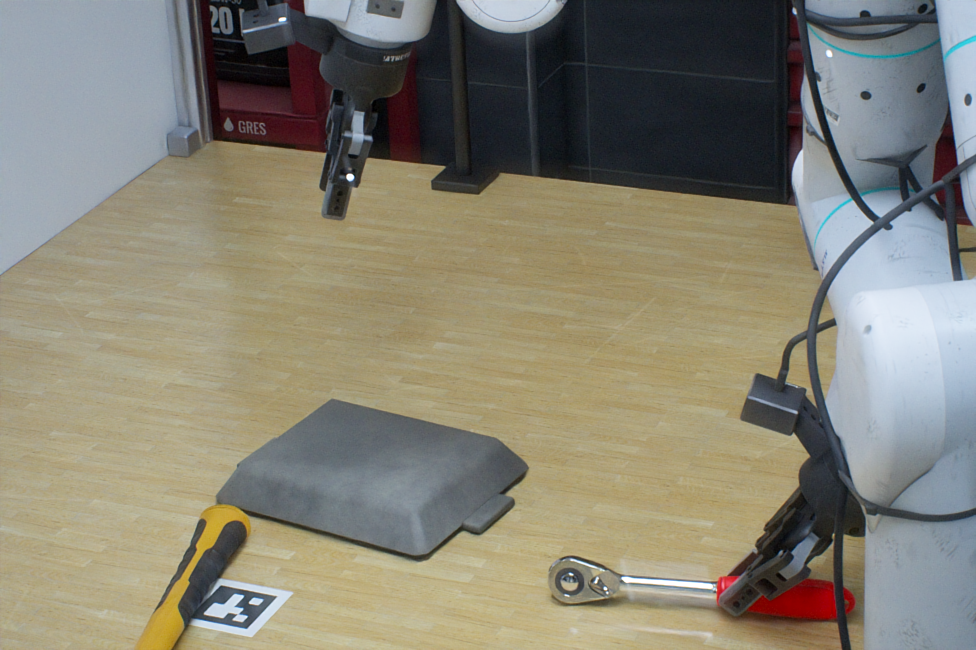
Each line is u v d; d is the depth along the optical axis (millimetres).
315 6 2179
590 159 4858
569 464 2327
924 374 1516
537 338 2569
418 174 2982
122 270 2773
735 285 2660
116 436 2421
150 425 2438
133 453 2389
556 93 4773
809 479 1994
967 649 1588
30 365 2570
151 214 2912
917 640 1599
